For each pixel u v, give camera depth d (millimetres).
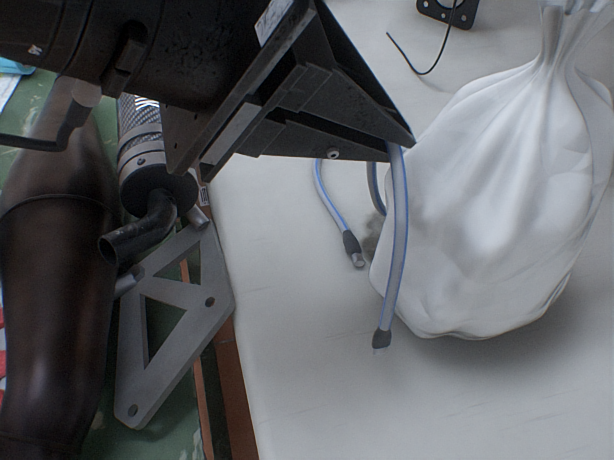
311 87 208
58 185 422
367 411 337
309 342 371
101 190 444
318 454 318
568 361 361
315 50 205
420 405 339
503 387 348
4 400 334
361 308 391
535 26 698
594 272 414
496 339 373
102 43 171
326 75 204
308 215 456
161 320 452
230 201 468
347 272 414
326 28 249
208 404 984
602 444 323
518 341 372
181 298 407
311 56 201
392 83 601
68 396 334
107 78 180
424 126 545
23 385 331
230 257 425
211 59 190
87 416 344
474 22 705
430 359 362
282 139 237
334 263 420
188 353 375
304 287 404
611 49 657
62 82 575
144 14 171
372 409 337
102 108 667
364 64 253
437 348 368
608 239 438
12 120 649
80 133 490
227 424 983
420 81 605
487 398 343
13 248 393
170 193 404
